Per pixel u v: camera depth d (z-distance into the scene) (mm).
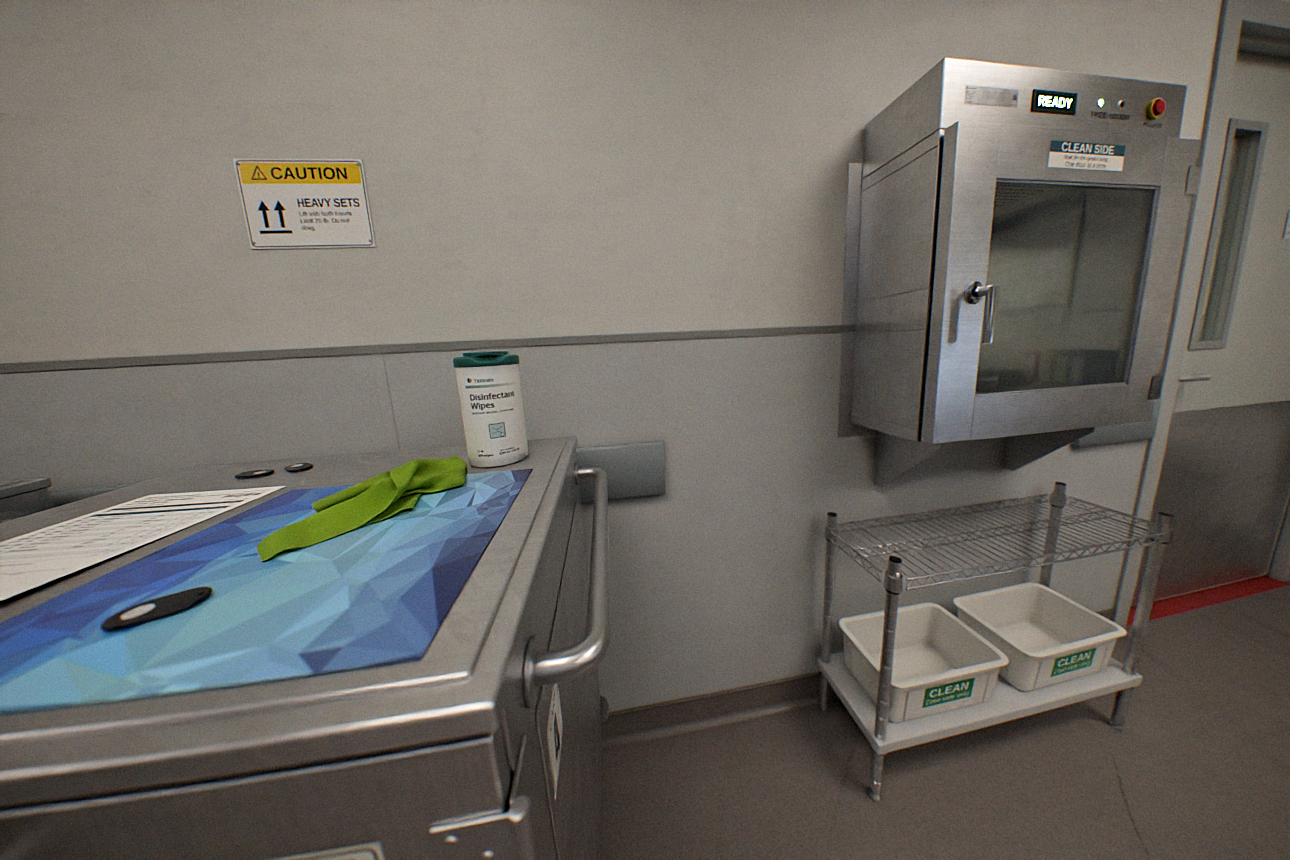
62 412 709
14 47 607
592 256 828
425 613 264
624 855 801
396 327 787
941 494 1098
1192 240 1083
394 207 749
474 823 208
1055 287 1000
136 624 256
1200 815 800
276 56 675
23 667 220
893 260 819
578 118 777
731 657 1074
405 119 727
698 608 1027
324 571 321
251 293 732
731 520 997
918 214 746
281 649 233
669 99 799
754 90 824
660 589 997
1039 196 974
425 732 193
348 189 729
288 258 733
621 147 800
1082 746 963
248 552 359
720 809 878
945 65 666
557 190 794
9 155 631
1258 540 1498
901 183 781
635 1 757
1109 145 709
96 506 502
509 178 775
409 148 736
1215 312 1279
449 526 400
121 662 224
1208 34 989
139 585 307
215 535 398
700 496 970
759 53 813
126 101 648
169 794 179
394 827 203
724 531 999
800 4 809
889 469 984
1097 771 904
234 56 664
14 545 387
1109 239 883
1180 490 1363
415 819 204
